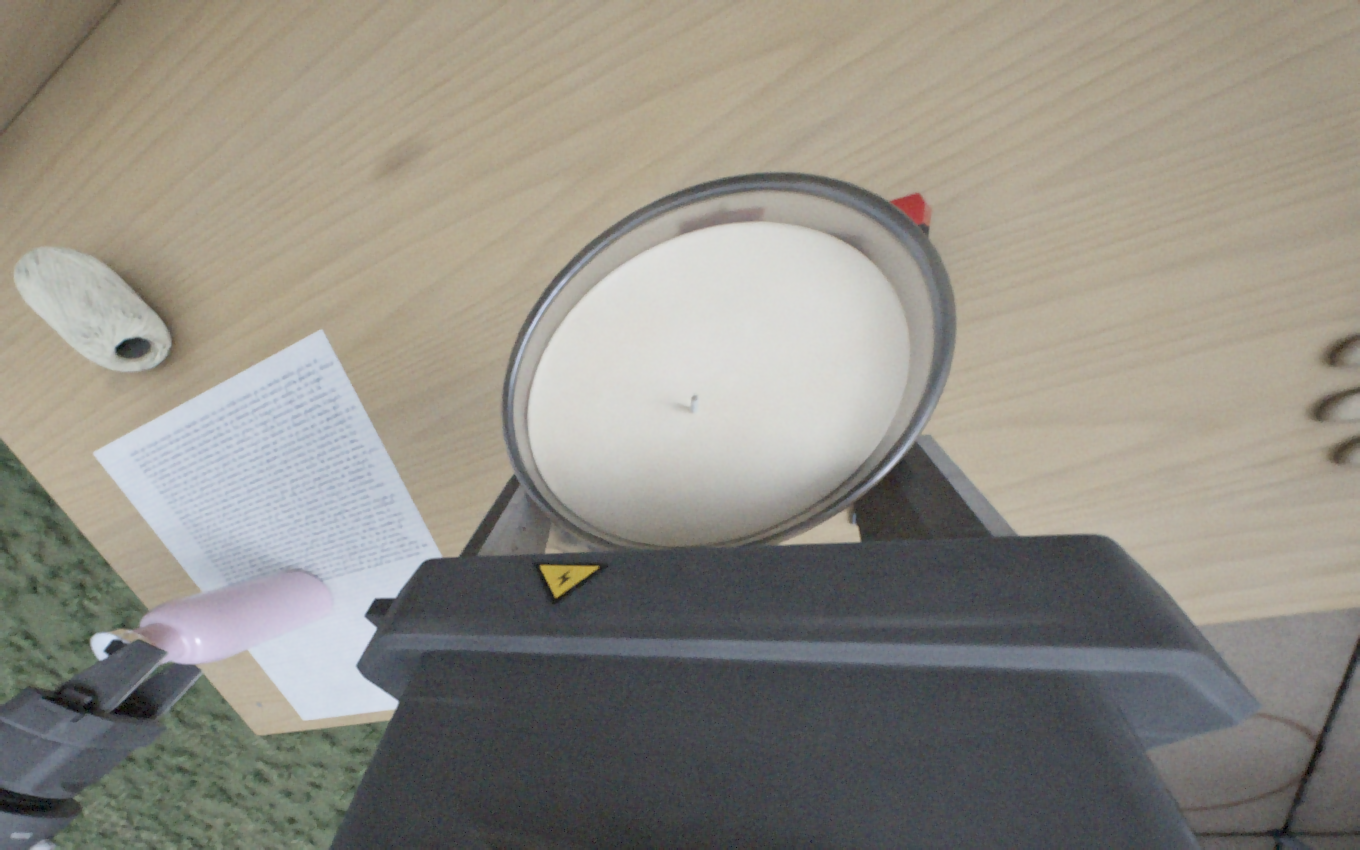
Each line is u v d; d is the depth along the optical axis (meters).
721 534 0.114
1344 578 0.280
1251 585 0.293
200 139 0.303
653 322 0.098
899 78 0.224
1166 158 0.217
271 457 0.412
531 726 0.058
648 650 0.061
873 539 0.101
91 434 0.446
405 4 0.250
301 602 0.435
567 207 0.277
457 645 0.069
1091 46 0.207
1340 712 1.023
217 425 0.408
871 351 0.090
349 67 0.268
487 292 0.309
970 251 0.248
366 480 0.402
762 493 0.107
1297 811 1.157
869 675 0.053
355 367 0.355
